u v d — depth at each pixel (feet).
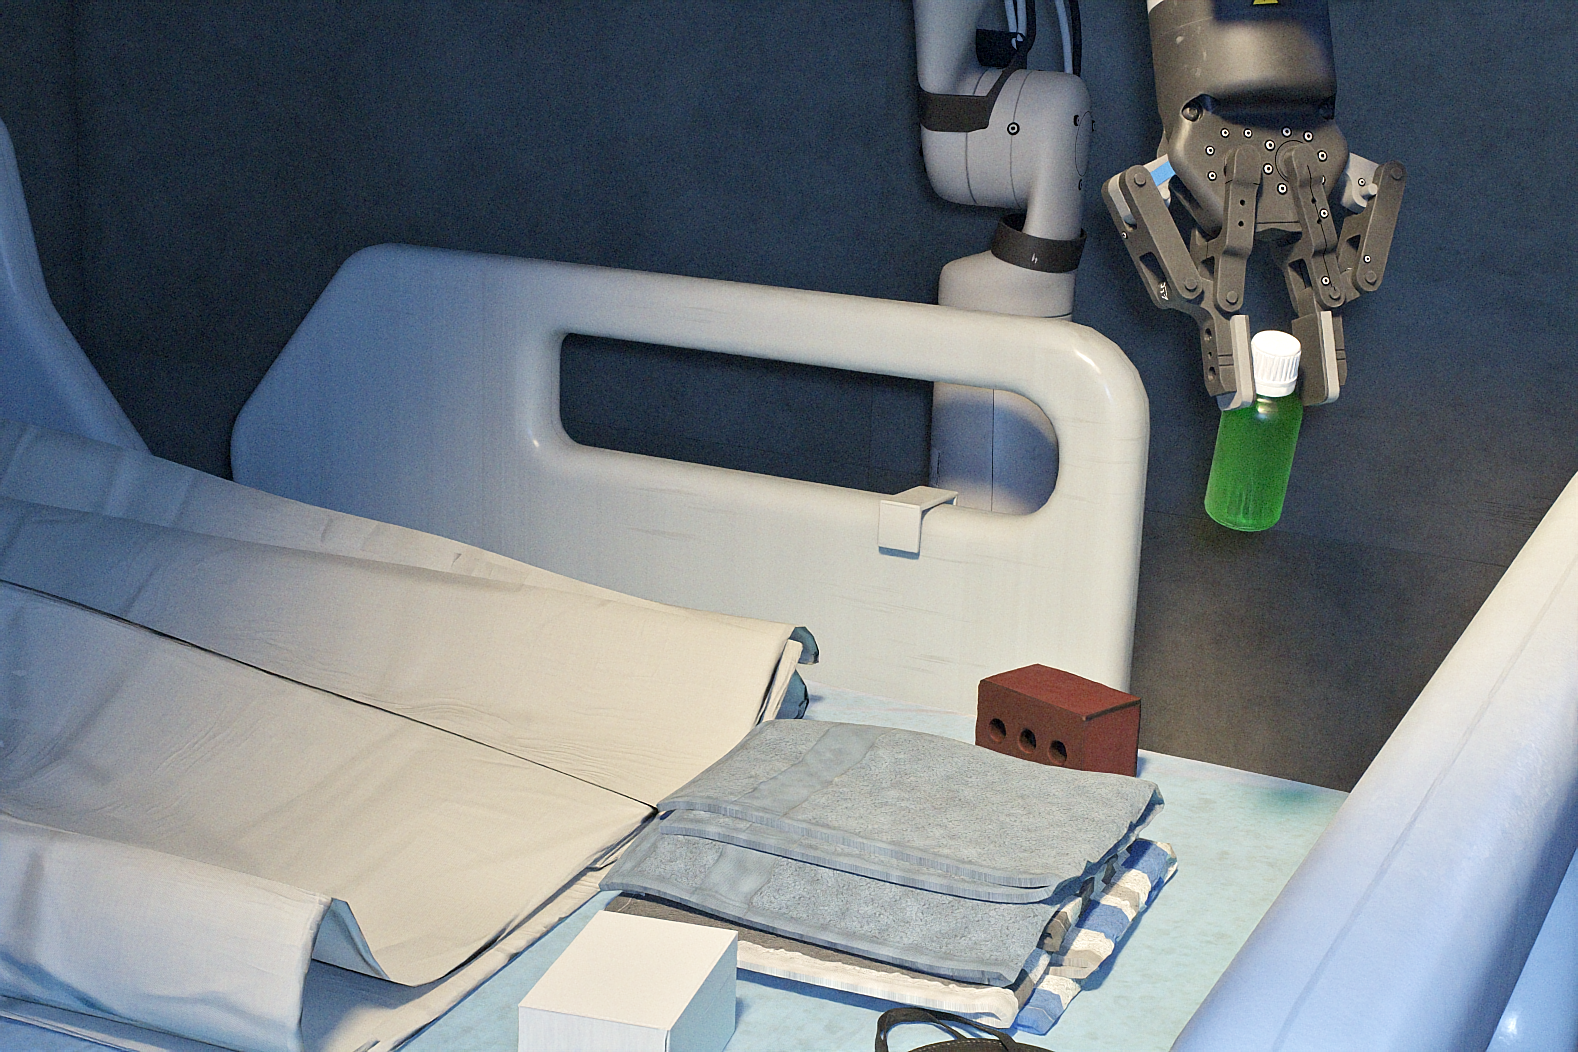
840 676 4.602
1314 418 7.139
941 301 4.826
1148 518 7.491
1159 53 2.994
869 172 7.729
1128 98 7.219
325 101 8.830
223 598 4.307
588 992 2.719
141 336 9.588
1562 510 2.058
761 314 4.516
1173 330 7.310
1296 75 2.902
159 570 4.385
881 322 4.391
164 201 9.361
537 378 4.856
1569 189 6.608
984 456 4.804
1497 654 1.676
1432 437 6.966
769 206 7.950
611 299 4.684
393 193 8.759
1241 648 7.425
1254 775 3.985
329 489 5.177
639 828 3.555
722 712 3.905
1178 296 2.930
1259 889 3.464
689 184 8.092
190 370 9.488
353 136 8.798
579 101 8.248
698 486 4.686
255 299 9.225
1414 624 7.119
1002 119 4.630
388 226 8.805
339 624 4.197
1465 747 1.505
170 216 9.362
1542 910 1.508
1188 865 3.549
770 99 7.858
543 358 4.856
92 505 4.567
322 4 8.738
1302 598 7.285
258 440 5.255
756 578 4.653
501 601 4.126
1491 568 6.960
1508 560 6.929
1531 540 2.004
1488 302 6.795
